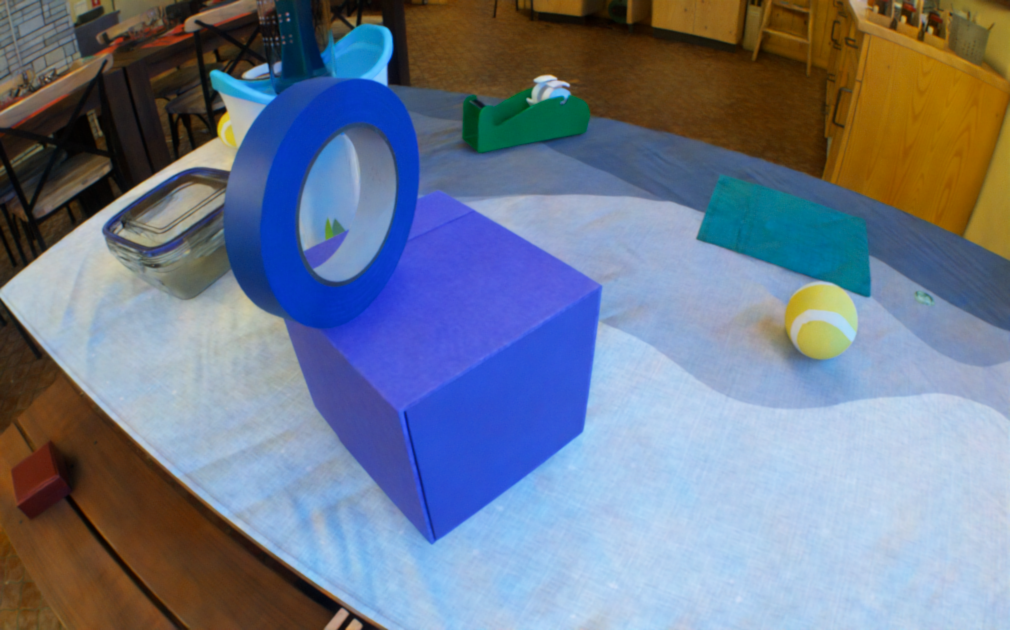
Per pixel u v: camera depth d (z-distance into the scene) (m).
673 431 0.409
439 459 0.301
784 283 0.534
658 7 3.997
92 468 0.728
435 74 3.351
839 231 0.603
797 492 0.364
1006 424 0.387
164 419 0.422
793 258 0.559
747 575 0.323
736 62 3.785
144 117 1.669
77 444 0.760
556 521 0.360
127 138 1.643
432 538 0.345
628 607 0.315
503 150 0.748
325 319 0.276
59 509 0.668
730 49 3.984
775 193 0.663
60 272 0.598
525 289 0.316
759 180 0.697
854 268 0.549
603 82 3.192
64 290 0.567
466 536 0.353
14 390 1.456
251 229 0.217
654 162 0.723
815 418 0.410
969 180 1.309
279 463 0.394
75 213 2.358
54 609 0.551
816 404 0.421
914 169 1.416
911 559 0.312
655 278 0.539
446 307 0.307
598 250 0.573
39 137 1.251
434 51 3.808
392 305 0.309
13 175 1.244
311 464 0.394
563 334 0.319
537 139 0.761
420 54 3.761
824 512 0.350
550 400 0.350
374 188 0.303
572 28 4.358
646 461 0.391
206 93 1.833
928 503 0.343
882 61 1.269
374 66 0.370
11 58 2.287
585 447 0.401
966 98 1.162
